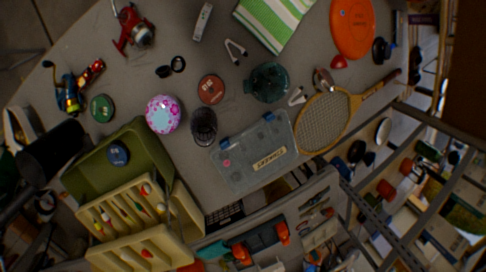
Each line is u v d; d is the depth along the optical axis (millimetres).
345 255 2737
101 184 475
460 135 432
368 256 739
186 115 467
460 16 303
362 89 580
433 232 429
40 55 712
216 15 384
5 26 531
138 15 334
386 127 1137
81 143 379
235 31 410
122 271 401
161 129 383
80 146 377
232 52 430
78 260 630
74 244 1290
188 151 511
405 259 408
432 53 1623
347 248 2806
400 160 791
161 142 479
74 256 1191
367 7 422
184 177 543
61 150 289
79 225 1341
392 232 506
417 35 642
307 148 618
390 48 482
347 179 968
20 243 1212
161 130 385
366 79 567
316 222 862
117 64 365
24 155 220
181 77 424
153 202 418
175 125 394
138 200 372
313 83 520
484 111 316
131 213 396
